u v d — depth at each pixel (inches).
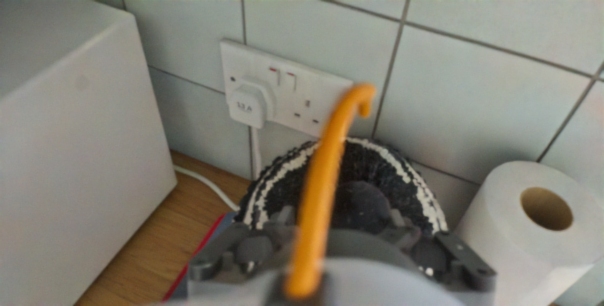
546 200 13.48
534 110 13.68
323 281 2.76
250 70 17.10
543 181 13.47
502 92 13.72
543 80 12.91
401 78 14.87
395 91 15.34
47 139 13.18
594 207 12.89
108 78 14.86
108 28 14.23
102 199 16.76
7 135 11.76
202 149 23.03
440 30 13.28
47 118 12.92
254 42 16.49
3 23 13.86
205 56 18.11
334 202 10.21
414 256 9.01
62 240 15.30
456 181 17.10
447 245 8.26
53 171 13.85
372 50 14.59
